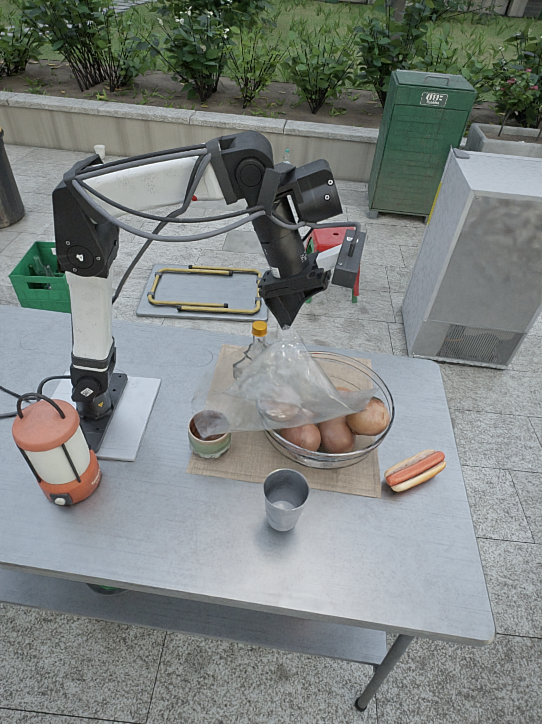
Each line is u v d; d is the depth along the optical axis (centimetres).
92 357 73.1
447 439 87.9
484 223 167.8
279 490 70.9
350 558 69.6
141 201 55.5
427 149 295.0
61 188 51.9
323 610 63.9
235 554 69.0
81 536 69.7
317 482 79.0
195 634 101.1
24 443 62.0
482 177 169.1
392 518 74.9
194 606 105.1
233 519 73.2
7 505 72.7
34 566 66.0
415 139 292.1
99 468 75.9
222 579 66.2
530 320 194.5
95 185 53.4
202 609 104.7
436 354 214.3
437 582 67.6
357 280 242.3
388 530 73.3
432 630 62.8
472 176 169.3
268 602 64.3
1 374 93.8
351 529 73.1
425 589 66.8
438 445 86.7
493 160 184.5
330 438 76.9
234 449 83.2
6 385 91.6
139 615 103.0
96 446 79.7
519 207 162.1
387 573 68.2
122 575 65.8
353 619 63.3
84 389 76.5
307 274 60.2
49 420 63.4
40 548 68.0
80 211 53.9
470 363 215.2
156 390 91.8
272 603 64.2
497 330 200.1
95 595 105.6
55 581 107.4
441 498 78.2
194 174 51.8
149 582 65.3
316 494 77.4
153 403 89.8
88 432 81.9
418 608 64.8
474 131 312.9
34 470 68.3
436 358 215.9
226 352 102.7
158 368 97.8
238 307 238.2
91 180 53.2
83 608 103.4
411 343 215.8
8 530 69.7
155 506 74.0
